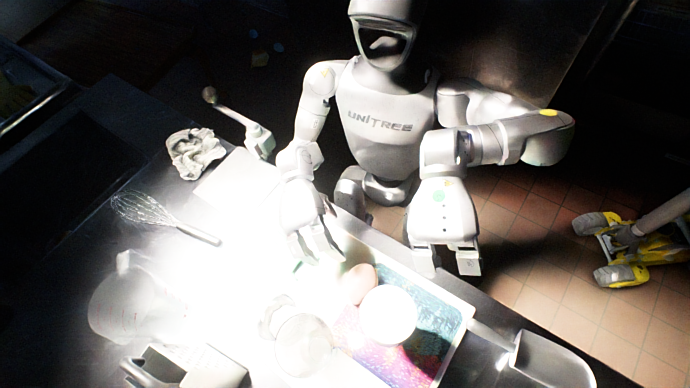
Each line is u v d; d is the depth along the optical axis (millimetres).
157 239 791
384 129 684
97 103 1050
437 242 419
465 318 625
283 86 2298
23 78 1175
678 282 1445
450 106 607
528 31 1201
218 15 2795
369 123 689
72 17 2107
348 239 726
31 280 775
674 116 1484
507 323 624
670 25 1578
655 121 1553
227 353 652
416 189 985
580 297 1458
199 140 919
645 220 1236
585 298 1454
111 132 985
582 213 1639
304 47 2031
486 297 650
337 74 686
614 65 1781
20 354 694
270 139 813
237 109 2239
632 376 1303
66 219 1152
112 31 1983
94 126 1076
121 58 1845
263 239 761
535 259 1557
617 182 1697
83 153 1102
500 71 1385
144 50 1858
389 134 690
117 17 2051
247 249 754
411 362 598
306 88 707
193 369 487
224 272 733
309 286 686
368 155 800
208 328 679
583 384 565
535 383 575
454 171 422
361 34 561
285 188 597
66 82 1081
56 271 779
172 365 580
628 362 1326
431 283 663
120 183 1227
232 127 2165
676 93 1711
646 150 1766
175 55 1809
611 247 1395
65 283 762
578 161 1778
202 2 2499
